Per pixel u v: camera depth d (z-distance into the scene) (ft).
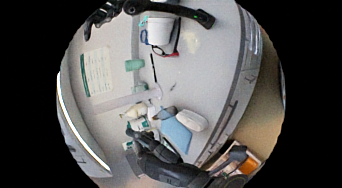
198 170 0.481
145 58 1.775
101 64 1.660
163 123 1.736
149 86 1.928
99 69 1.679
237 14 0.375
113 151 2.893
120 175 2.796
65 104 0.910
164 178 0.484
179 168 0.484
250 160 2.428
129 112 2.163
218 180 0.368
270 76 1.900
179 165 0.503
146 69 1.852
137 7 0.311
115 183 2.331
